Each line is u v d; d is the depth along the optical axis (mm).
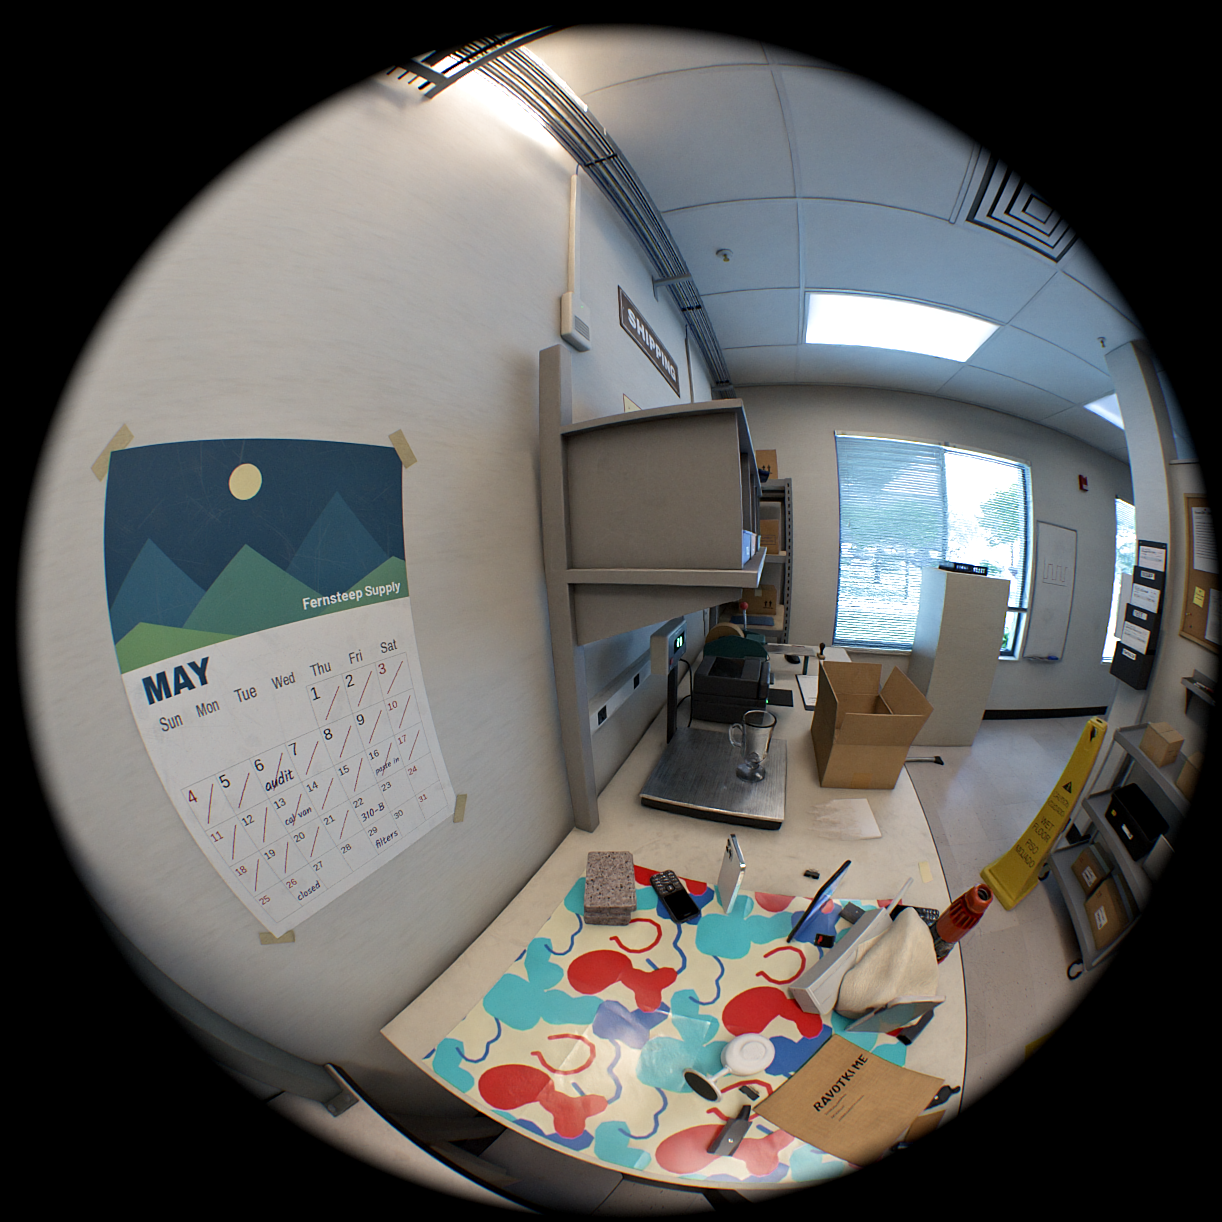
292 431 173
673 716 877
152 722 76
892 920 280
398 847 286
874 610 2244
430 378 291
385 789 284
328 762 228
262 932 103
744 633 1444
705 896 441
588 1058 175
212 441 108
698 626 1675
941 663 1697
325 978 136
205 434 100
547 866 521
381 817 273
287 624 199
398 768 303
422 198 152
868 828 499
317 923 165
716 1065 150
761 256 801
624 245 665
